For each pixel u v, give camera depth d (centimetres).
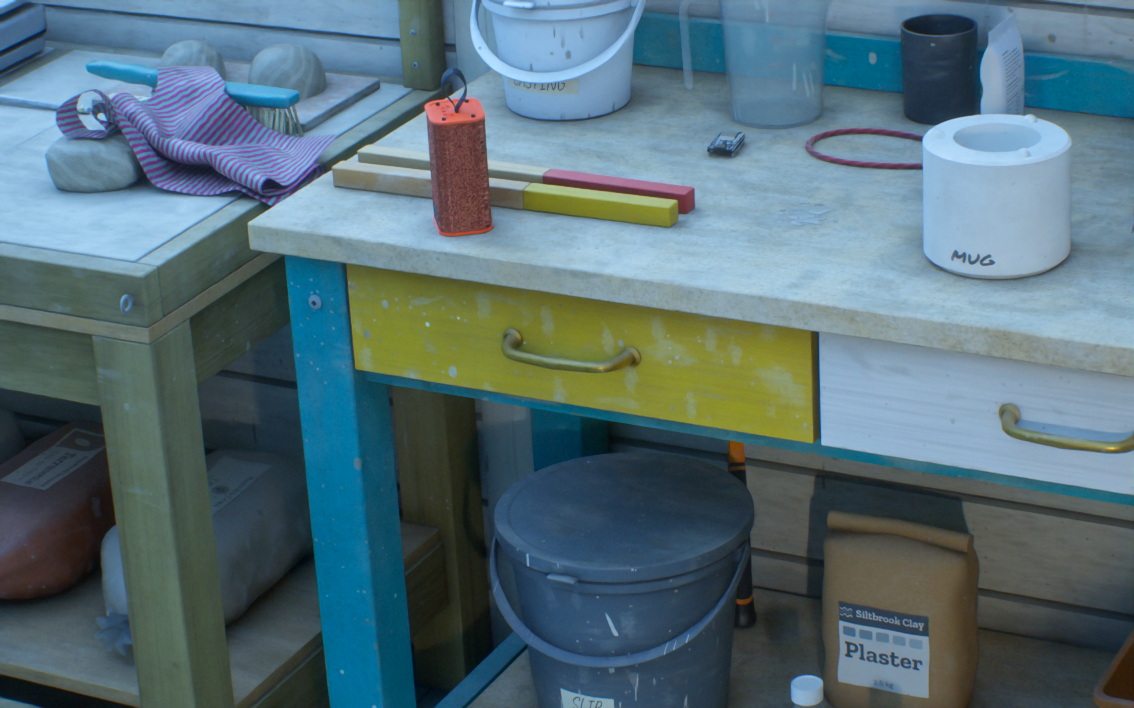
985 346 257.3
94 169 314.6
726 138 302.6
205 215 307.5
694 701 315.1
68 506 347.8
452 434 357.2
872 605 315.3
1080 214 280.5
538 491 320.8
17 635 341.1
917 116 306.9
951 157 263.5
